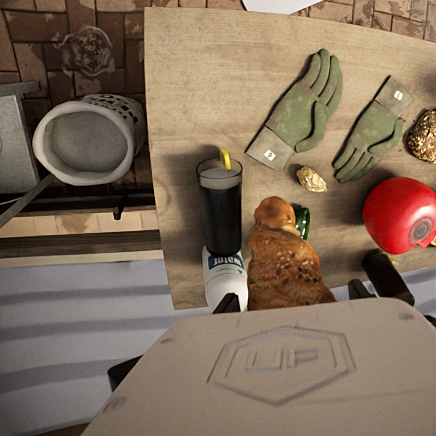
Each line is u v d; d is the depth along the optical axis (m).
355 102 0.499
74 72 1.004
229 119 0.448
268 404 0.054
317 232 0.588
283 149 0.486
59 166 0.841
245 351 0.082
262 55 0.422
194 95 0.417
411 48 0.487
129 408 0.056
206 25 0.381
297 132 0.481
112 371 0.103
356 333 0.084
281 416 0.050
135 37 1.030
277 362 0.072
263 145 0.473
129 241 0.869
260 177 0.503
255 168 0.494
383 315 0.095
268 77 0.439
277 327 0.095
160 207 0.470
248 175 0.495
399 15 1.310
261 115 0.460
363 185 0.576
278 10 1.140
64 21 0.918
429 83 0.527
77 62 0.993
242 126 0.458
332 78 0.458
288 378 0.065
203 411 0.053
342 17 1.239
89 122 0.877
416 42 0.485
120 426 0.050
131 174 1.246
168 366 0.074
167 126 0.423
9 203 0.992
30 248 0.763
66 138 0.863
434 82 0.530
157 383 0.065
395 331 0.082
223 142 0.459
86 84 1.038
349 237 0.620
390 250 0.520
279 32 0.415
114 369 0.105
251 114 0.455
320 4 1.189
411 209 0.484
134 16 0.996
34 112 1.006
